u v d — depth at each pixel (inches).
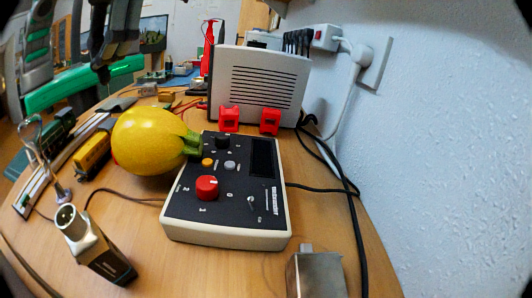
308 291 4.20
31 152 4.47
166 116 6.57
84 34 69.67
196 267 5.20
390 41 6.91
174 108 14.16
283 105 13.63
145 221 6.08
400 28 6.13
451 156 4.23
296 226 7.48
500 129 2.04
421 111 5.74
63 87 11.42
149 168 6.27
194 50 102.25
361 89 10.19
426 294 3.61
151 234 5.72
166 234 5.41
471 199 3.12
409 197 6.15
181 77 24.95
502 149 1.98
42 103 8.75
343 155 12.07
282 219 5.85
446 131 4.48
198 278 4.89
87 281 3.01
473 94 3.05
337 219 8.10
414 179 6.01
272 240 5.52
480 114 2.86
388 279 5.39
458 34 2.95
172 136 6.41
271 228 5.48
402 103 6.86
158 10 79.81
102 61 4.75
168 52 99.74
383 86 8.15
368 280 5.44
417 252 4.96
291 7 29.88
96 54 4.50
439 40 4.03
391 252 6.41
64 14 46.14
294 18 27.24
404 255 5.59
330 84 14.47
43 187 4.48
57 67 47.88
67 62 50.73
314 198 9.09
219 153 8.25
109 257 2.96
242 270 5.49
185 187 6.18
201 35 96.79
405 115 6.71
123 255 4.17
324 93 15.61
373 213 8.34
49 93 9.45
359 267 5.97
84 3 51.76
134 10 4.35
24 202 2.63
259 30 58.95
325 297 4.04
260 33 30.26
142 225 5.89
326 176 10.80
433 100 5.03
